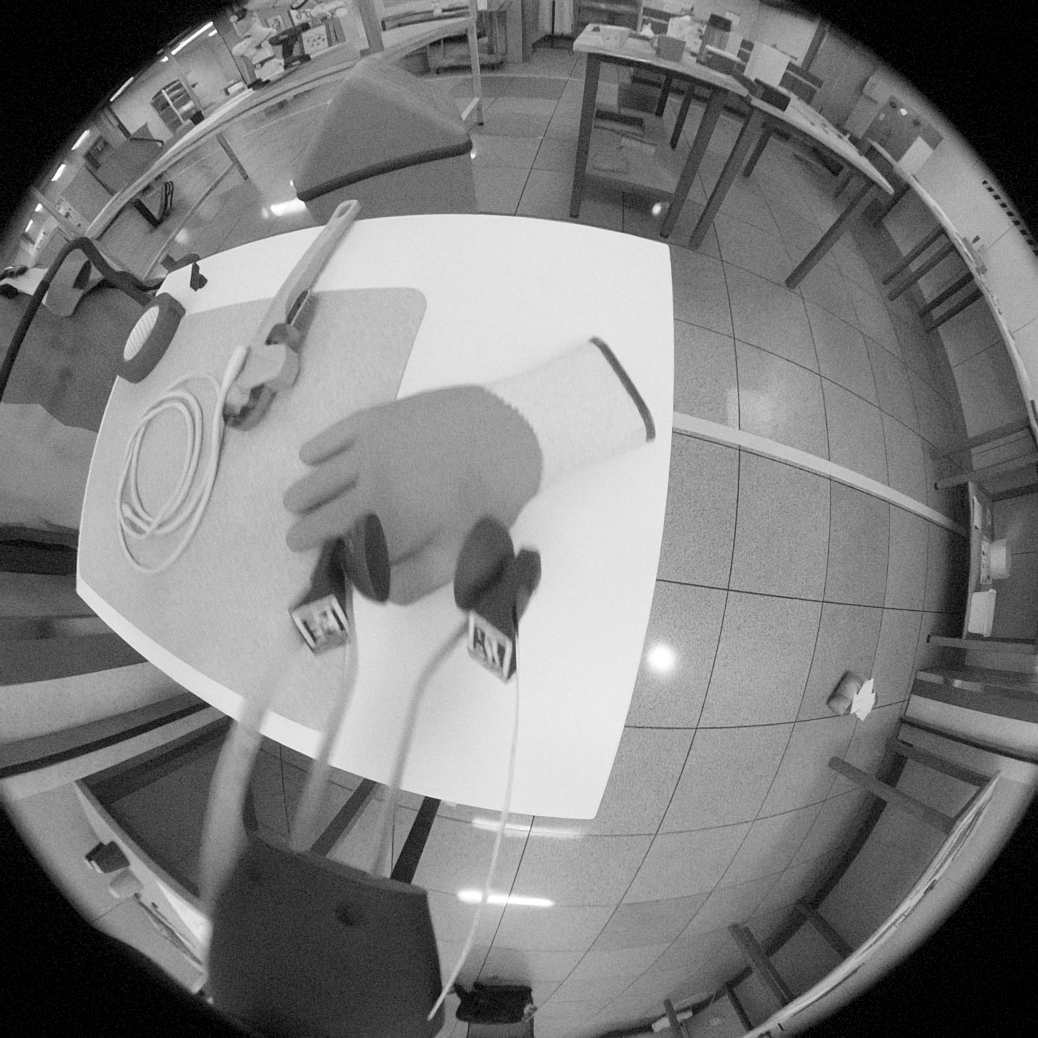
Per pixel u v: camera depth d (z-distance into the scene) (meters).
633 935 0.768
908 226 0.861
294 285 0.236
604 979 0.702
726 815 0.853
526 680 0.220
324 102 1.513
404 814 0.883
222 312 0.261
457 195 0.585
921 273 0.747
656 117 1.009
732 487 0.989
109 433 0.252
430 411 0.206
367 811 0.883
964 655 0.769
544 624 0.225
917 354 1.064
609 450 0.204
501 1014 0.435
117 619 0.227
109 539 0.235
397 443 0.207
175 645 0.222
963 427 0.935
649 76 1.300
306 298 0.233
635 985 0.670
